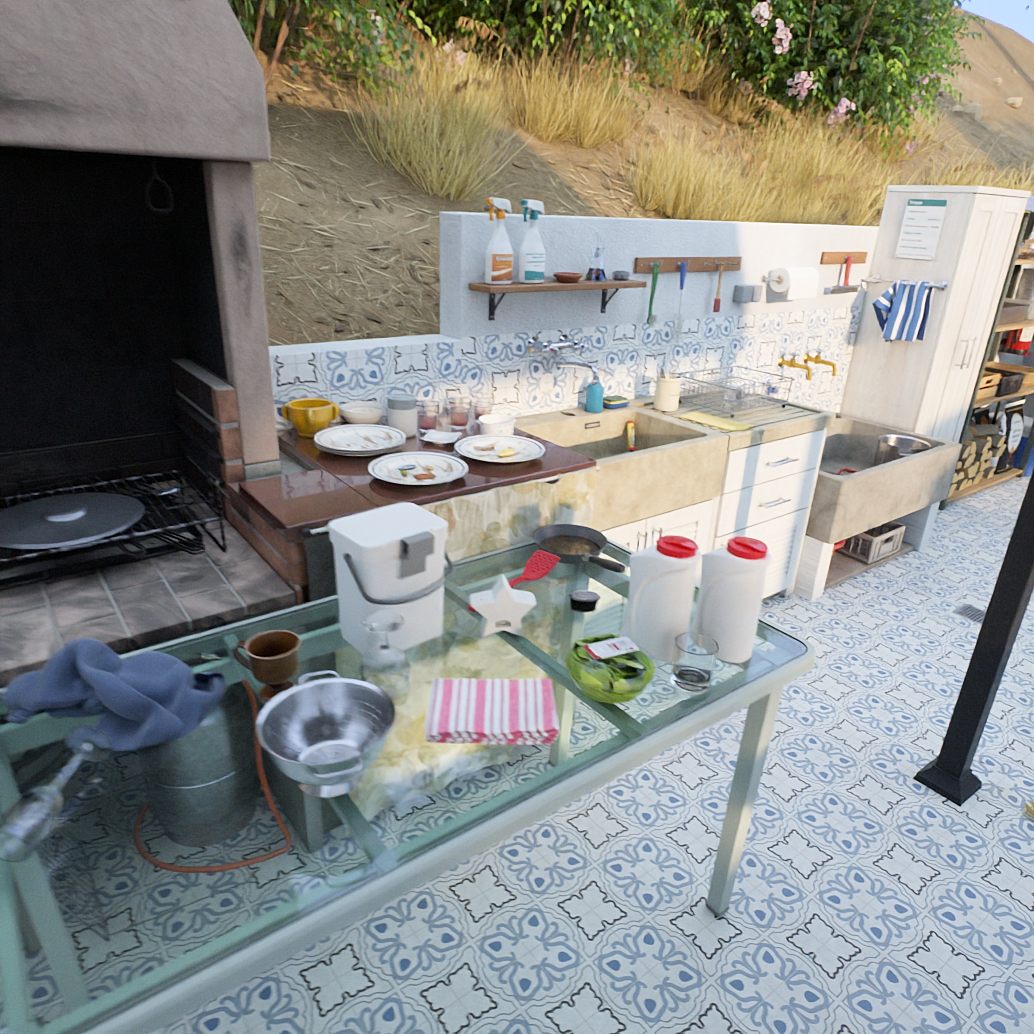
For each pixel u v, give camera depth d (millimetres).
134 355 2144
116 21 1488
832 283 3823
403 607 1481
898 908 1915
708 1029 1612
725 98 5682
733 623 1498
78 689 1275
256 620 1610
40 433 2069
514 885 1934
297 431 2264
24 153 1851
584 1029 1602
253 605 1643
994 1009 1678
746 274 3394
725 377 3551
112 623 1541
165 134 1591
